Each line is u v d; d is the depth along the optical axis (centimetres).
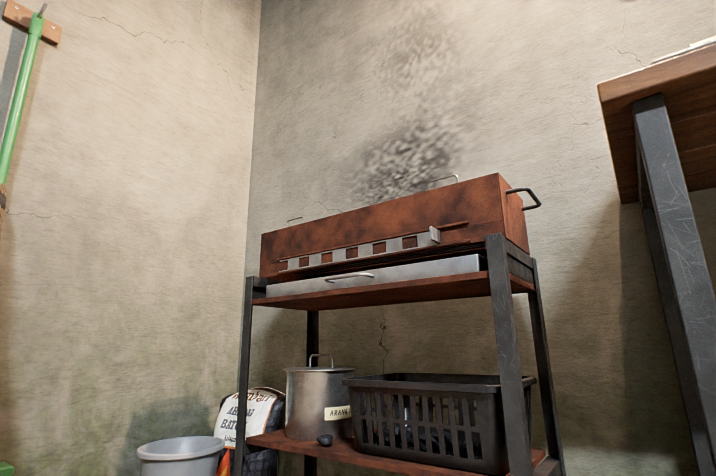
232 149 154.6
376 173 121.0
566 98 92.0
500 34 105.8
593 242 82.5
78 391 100.3
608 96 46.3
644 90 44.5
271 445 81.7
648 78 44.3
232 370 137.9
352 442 80.6
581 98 90.0
